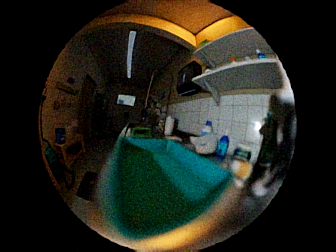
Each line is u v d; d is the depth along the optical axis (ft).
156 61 5.498
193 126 2.252
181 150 0.888
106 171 0.402
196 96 2.246
